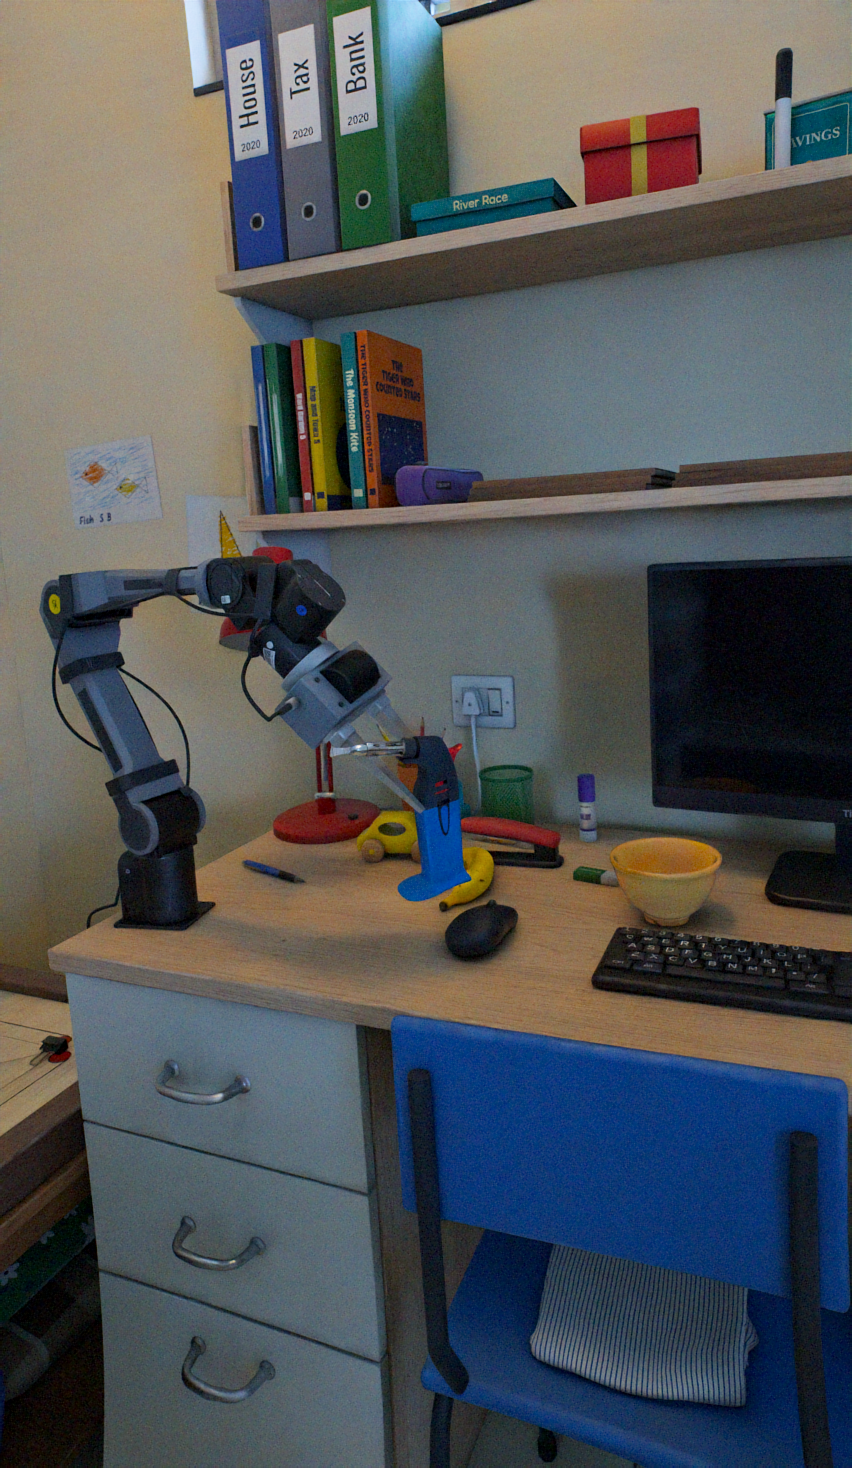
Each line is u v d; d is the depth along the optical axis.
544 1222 0.773
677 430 1.333
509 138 1.360
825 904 1.079
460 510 1.231
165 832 1.117
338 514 1.302
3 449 1.830
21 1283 1.281
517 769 1.422
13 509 1.844
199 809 1.158
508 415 1.425
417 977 0.972
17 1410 1.298
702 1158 0.717
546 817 1.506
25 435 1.802
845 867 1.179
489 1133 0.777
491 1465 1.257
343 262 1.240
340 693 0.957
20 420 1.801
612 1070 0.730
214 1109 1.046
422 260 1.221
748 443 1.299
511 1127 0.769
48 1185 1.126
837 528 1.273
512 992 0.931
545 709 1.477
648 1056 0.723
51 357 1.748
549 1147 0.760
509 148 1.363
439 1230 0.802
